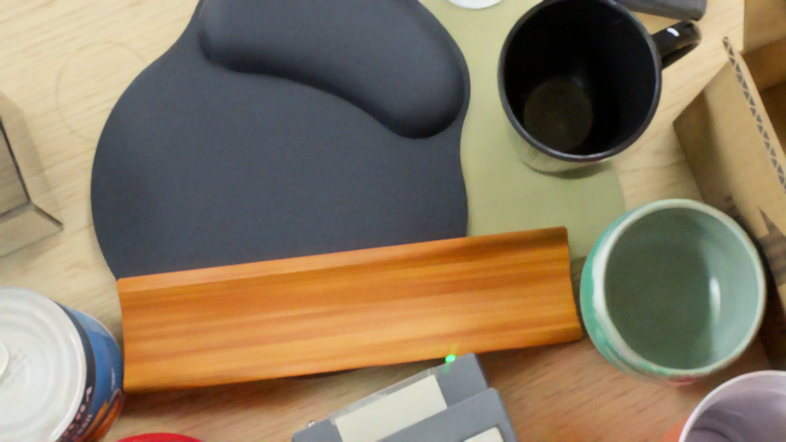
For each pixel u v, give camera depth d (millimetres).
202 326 791
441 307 793
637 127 719
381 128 816
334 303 793
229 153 814
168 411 796
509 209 812
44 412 688
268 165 813
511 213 812
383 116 811
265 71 819
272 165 813
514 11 832
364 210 808
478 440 693
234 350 785
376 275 792
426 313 791
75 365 691
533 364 801
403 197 810
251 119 817
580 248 809
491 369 801
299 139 815
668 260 799
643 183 819
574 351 802
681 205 736
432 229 806
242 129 816
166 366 781
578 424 796
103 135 816
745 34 662
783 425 725
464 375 739
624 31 737
